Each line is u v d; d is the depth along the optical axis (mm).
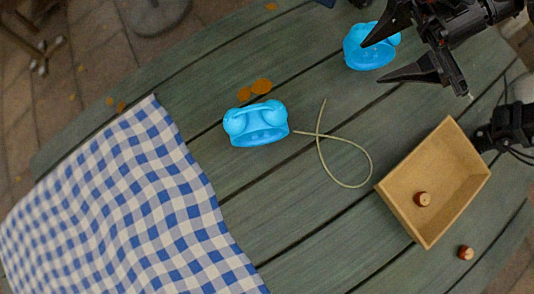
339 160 469
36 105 1383
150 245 438
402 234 428
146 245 438
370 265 417
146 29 1394
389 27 273
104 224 450
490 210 426
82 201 463
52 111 1359
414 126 479
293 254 429
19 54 1546
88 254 433
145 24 1399
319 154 468
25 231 444
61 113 1349
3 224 439
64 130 834
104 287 415
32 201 457
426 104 490
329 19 550
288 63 522
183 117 501
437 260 410
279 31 544
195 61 884
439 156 455
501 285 980
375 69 513
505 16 175
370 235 432
